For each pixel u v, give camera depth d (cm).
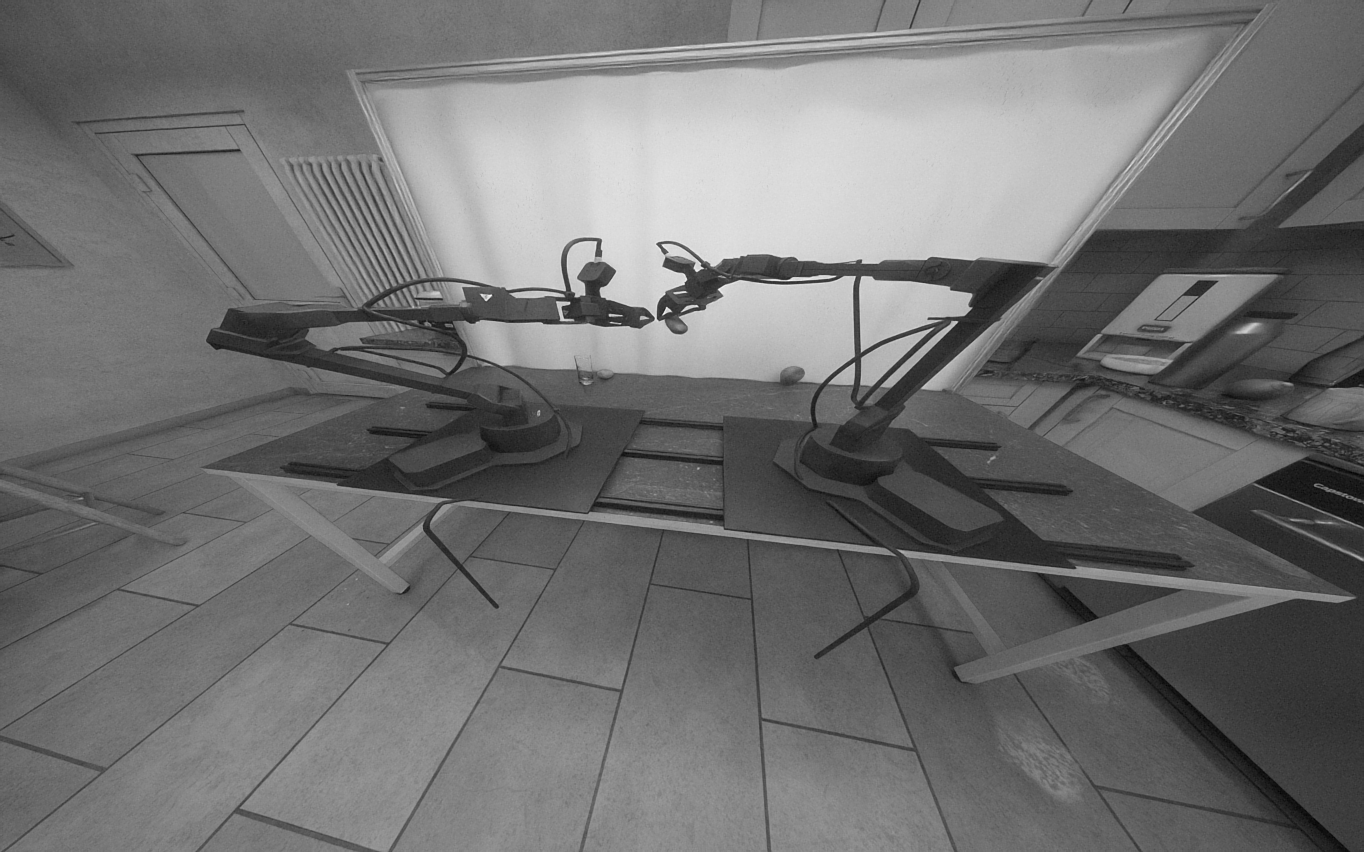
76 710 69.6
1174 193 84.6
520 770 62.3
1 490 85.0
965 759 64.6
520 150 73.7
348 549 77.3
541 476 50.8
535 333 104.2
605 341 102.4
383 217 144.8
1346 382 71.2
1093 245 115.7
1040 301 129.8
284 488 63.3
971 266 29.6
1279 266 102.4
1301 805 54.4
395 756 63.8
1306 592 36.0
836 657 81.5
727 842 54.7
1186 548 41.5
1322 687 54.3
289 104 125.8
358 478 49.6
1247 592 37.4
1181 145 79.0
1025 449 64.9
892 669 79.2
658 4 95.3
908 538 39.9
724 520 42.3
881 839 55.3
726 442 61.9
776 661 80.5
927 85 58.8
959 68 56.8
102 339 165.6
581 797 59.2
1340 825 51.1
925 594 98.1
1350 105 71.1
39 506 127.8
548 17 100.4
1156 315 96.3
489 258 90.9
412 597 94.7
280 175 144.9
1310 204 80.0
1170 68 53.2
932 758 64.7
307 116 127.5
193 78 125.1
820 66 58.6
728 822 56.7
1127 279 120.7
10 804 57.4
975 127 60.9
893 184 68.7
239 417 205.8
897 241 74.7
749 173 70.8
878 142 64.5
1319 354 93.1
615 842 54.6
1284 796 60.4
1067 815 58.0
